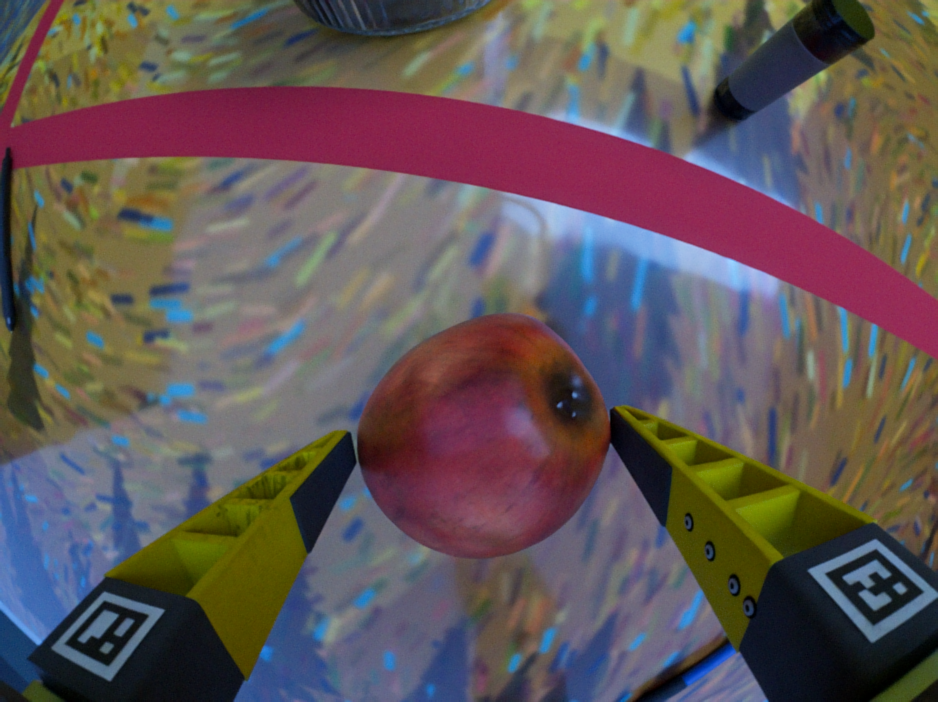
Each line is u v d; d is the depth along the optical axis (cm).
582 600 17.4
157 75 14.3
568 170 14.9
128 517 17.6
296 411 16.4
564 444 9.1
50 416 17.0
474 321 11.1
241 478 16.9
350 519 17.0
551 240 15.3
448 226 15.3
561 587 17.3
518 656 18.0
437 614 17.6
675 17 13.7
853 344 15.5
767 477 6.3
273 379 16.3
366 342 16.0
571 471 9.2
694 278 15.4
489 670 18.1
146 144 14.8
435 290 15.7
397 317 15.8
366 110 14.7
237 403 16.4
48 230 15.4
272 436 16.6
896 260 14.8
